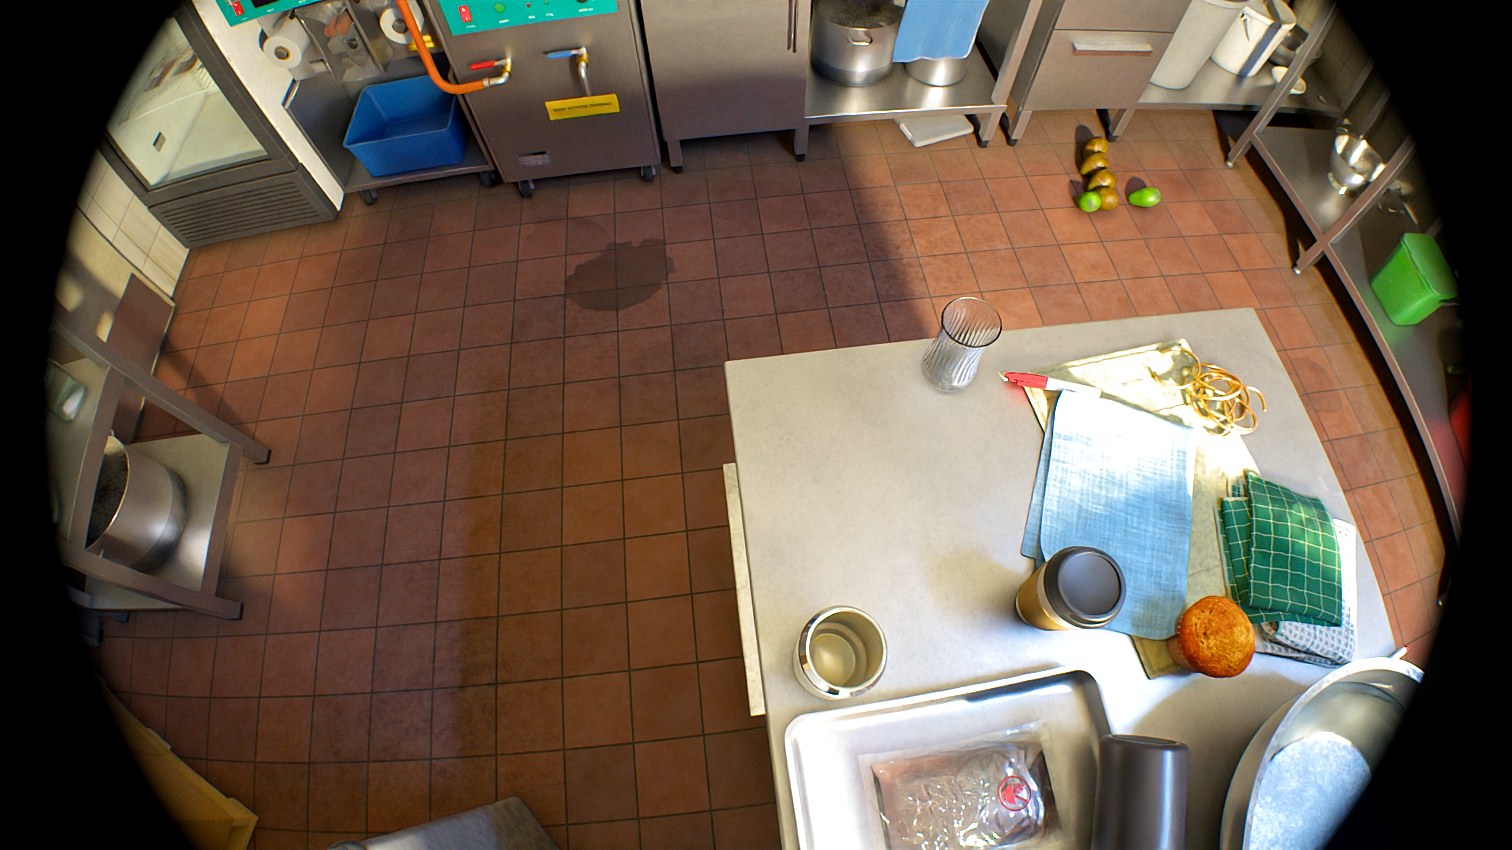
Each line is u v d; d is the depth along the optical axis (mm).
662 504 1520
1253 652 483
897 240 1882
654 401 1646
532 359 1709
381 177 1891
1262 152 1868
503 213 1953
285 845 1169
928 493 607
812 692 495
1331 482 603
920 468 619
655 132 1803
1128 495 596
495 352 1720
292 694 1318
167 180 1665
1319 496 597
